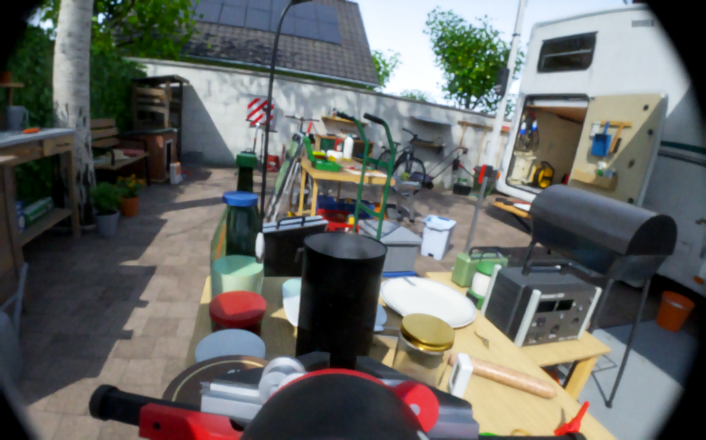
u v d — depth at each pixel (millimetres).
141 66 5091
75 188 2292
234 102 6135
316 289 364
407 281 756
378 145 7126
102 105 3917
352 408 67
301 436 53
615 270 1124
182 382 246
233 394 115
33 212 1929
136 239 2565
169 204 3578
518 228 4776
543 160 4801
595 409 1392
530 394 460
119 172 4187
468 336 594
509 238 4161
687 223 2350
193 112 6007
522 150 4623
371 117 1652
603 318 2314
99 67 3750
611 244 1119
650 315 2439
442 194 6758
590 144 3195
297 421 60
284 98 6338
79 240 2377
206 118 6101
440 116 7263
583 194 1346
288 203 3945
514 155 4533
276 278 710
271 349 491
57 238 2343
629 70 2843
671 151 2490
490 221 4955
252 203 481
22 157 1625
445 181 7835
